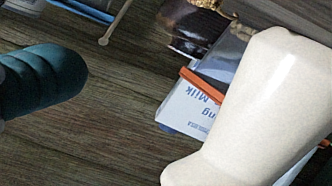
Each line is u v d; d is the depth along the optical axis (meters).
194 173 0.296
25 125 0.848
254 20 0.398
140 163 0.930
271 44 0.276
